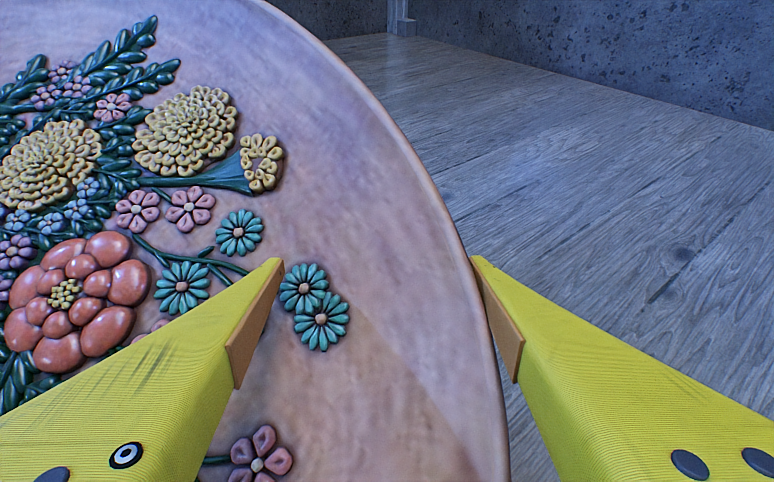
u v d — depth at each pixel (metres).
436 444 0.102
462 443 0.098
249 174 0.150
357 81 0.140
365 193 0.136
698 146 0.443
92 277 0.134
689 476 0.050
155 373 0.069
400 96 0.573
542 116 0.514
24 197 0.154
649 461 0.052
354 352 0.122
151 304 0.137
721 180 0.379
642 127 0.487
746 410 0.061
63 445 0.054
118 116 0.169
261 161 0.152
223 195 0.152
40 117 0.173
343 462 0.111
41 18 0.196
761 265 0.279
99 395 0.064
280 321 0.131
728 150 0.435
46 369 0.127
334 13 0.867
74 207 0.151
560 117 0.512
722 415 0.060
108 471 0.051
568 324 0.086
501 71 0.691
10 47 0.194
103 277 0.135
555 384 0.069
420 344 0.114
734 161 0.413
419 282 0.118
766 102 0.478
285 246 0.141
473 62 0.741
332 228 0.138
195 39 0.177
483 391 0.098
